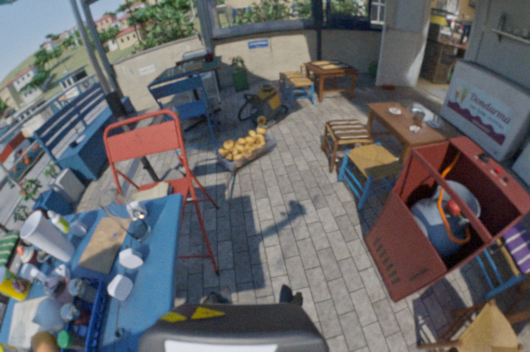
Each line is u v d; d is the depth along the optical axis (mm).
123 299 332
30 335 229
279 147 1908
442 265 508
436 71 2932
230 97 3030
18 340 206
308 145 1887
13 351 148
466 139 612
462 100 1683
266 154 1850
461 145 587
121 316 314
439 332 647
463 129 1779
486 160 494
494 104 1270
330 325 819
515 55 1032
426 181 787
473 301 687
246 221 1343
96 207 1577
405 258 723
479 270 796
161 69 2938
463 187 600
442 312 714
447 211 591
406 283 714
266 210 1393
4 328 213
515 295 584
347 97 2656
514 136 1119
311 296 944
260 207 1418
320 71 2276
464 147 577
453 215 563
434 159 681
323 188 1481
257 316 51
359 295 903
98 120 2184
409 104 1492
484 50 1416
